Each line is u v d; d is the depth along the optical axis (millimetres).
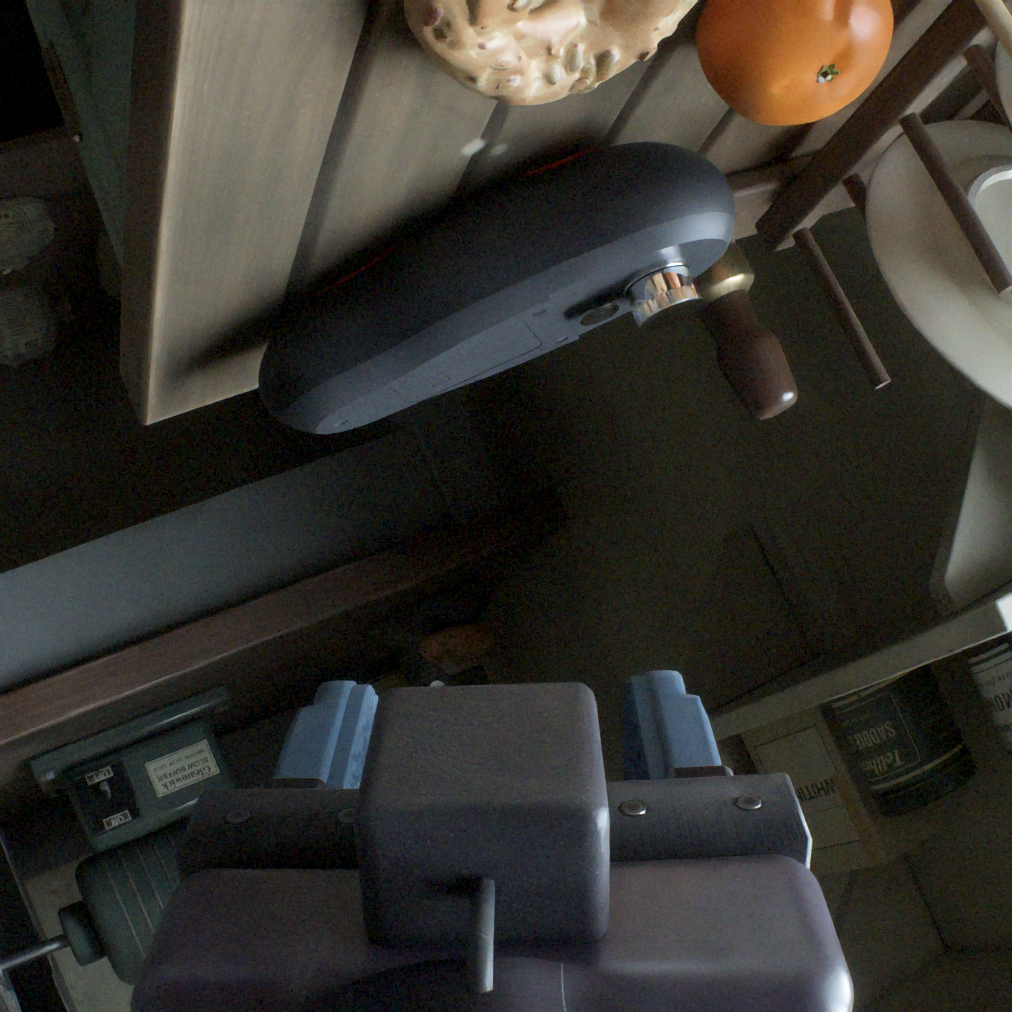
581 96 434
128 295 469
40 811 1749
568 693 177
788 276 1077
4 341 1699
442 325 450
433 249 453
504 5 311
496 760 160
